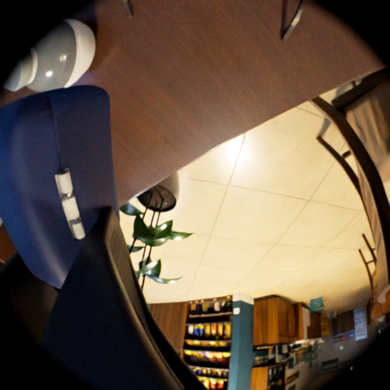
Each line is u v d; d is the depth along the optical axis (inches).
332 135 37.29
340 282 105.31
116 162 10.14
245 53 5.94
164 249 77.85
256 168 46.49
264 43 5.52
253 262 81.10
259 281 97.59
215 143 8.99
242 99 7.35
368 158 12.61
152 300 146.05
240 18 4.90
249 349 93.82
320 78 6.08
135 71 6.66
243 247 72.36
